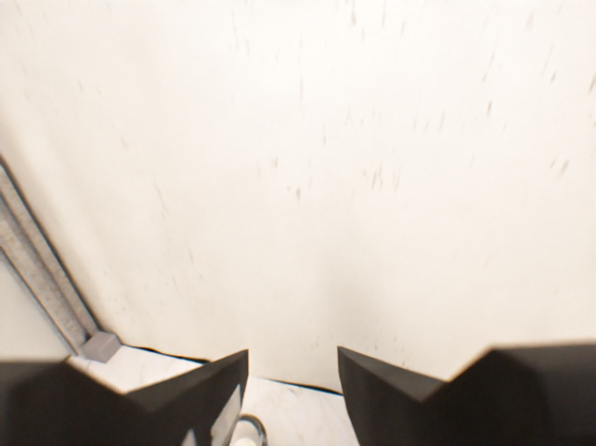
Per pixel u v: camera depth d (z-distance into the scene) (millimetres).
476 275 231
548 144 169
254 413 346
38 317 379
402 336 284
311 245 254
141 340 434
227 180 235
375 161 200
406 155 191
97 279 367
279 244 259
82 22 201
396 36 159
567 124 161
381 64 169
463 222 209
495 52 151
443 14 148
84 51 211
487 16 144
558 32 143
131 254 323
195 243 289
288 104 193
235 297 312
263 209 242
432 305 257
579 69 148
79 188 290
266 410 350
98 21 198
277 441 317
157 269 330
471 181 191
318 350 336
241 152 219
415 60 162
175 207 272
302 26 168
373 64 170
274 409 351
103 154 257
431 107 172
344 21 163
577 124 160
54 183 293
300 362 355
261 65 183
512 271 218
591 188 175
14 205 308
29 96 245
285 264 271
